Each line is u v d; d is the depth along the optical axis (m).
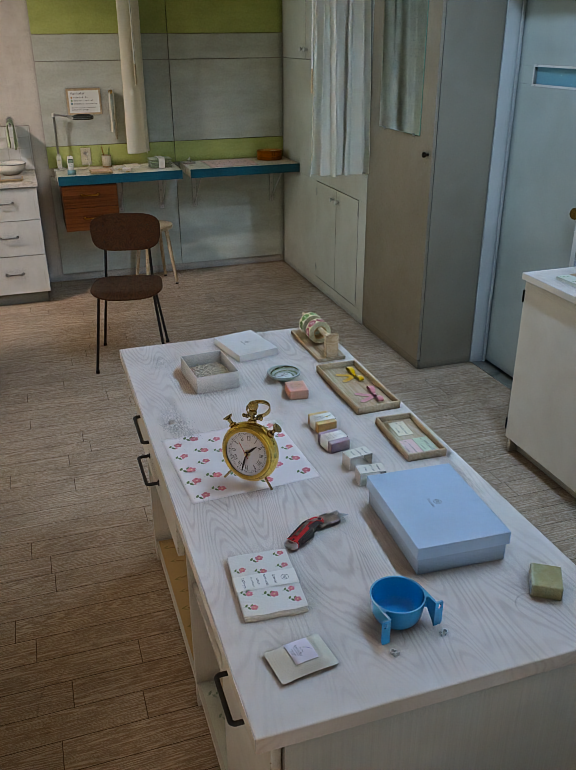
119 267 5.919
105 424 3.689
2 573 2.671
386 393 2.068
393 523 1.466
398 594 1.323
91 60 5.285
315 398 2.068
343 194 4.912
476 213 3.983
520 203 3.849
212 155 5.795
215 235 6.059
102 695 2.175
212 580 1.381
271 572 1.378
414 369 4.270
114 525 2.929
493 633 1.255
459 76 3.647
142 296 4.104
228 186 5.931
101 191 5.271
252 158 5.864
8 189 4.965
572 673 1.278
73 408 3.849
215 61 5.528
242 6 5.435
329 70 4.255
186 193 5.850
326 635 1.253
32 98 5.265
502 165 3.905
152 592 2.576
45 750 2.009
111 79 5.358
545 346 3.030
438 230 3.953
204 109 5.640
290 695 1.140
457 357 4.326
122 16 4.990
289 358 2.324
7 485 3.194
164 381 2.175
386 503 1.491
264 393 2.099
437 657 1.208
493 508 1.585
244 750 1.357
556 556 1.439
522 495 3.102
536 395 3.134
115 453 3.433
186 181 5.813
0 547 2.807
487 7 3.553
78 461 3.370
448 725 1.228
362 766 1.201
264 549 1.463
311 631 1.262
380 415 1.974
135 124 5.274
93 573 2.668
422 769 1.254
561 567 1.409
